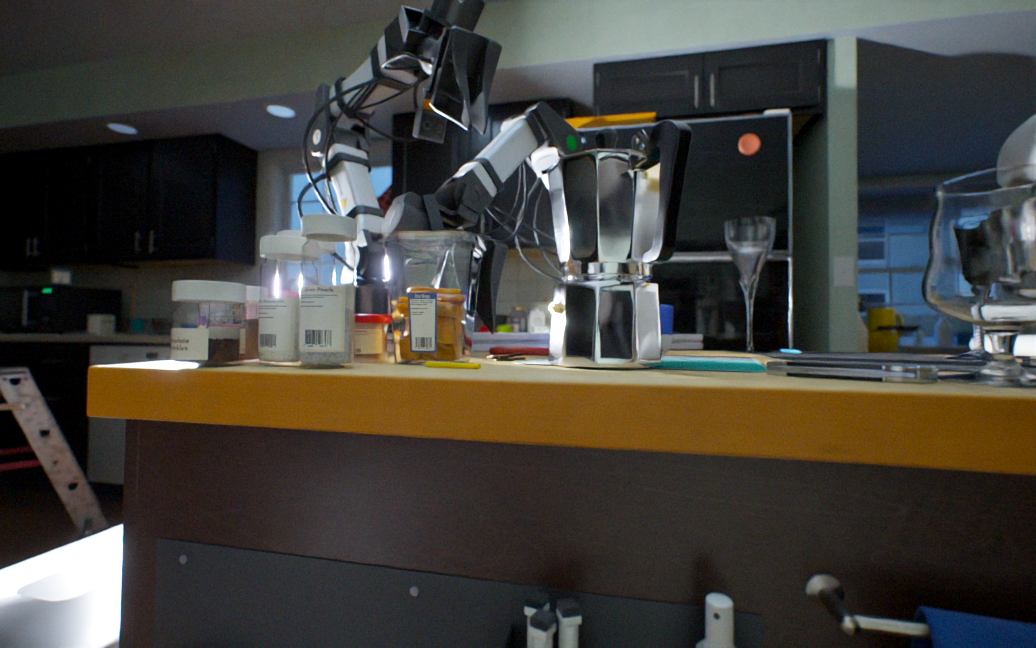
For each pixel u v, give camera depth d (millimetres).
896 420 283
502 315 2487
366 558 373
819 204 1963
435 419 347
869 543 298
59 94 2688
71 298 2942
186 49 2501
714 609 282
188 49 2498
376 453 373
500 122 2427
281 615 387
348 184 814
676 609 321
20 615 505
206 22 2291
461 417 343
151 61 2550
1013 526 282
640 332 431
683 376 370
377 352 503
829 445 291
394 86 777
